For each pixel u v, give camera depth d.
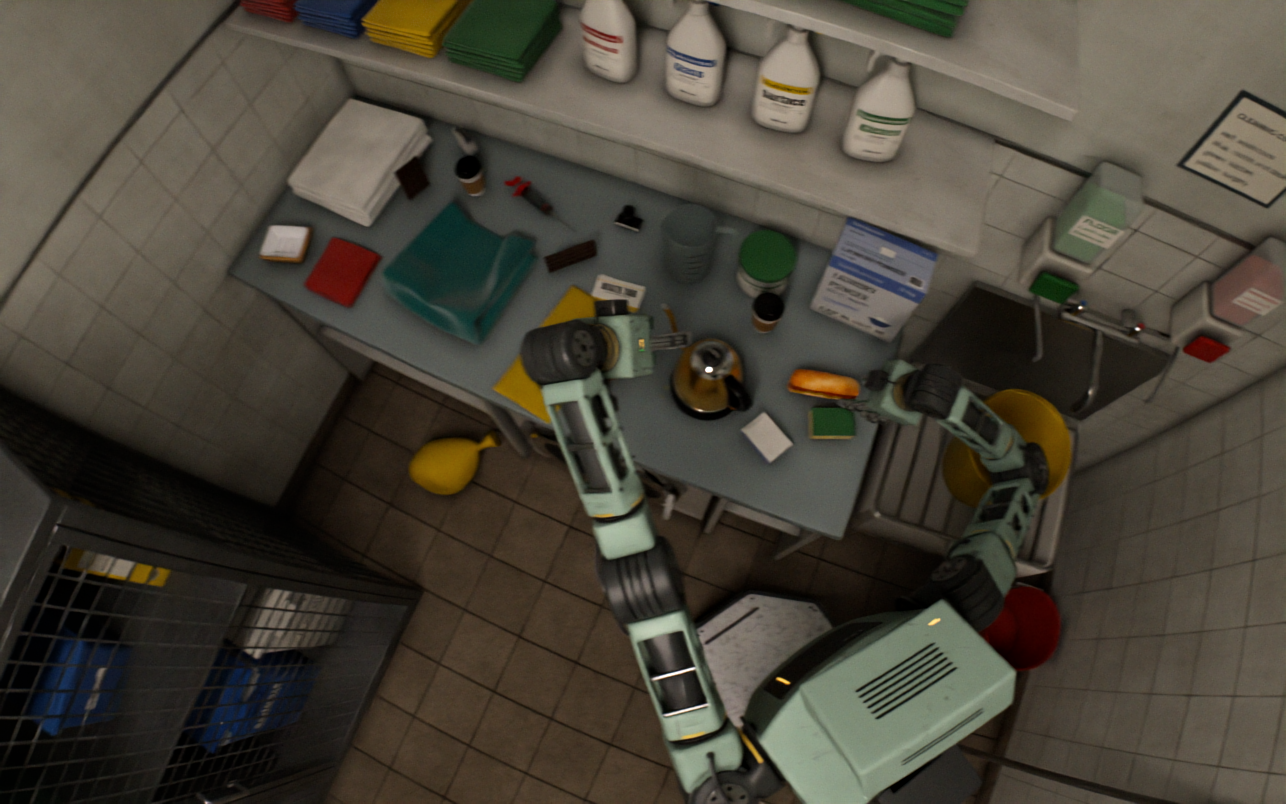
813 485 1.374
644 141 1.133
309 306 1.582
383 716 1.888
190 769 1.317
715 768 0.771
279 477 2.116
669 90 1.165
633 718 1.904
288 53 1.584
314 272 1.603
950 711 0.563
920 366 1.885
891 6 0.777
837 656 0.810
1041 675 1.760
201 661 1.104
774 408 1.455
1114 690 1.377
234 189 1.569
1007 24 0.792
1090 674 1.516
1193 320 1.150
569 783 1.802
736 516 2.210
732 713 1.692
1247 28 0.733
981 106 1.094
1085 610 1.698
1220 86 0.827
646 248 1.645
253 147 1.585
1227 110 0.850
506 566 2.137
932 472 1.948
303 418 2.168
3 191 0.955
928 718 0.565
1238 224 1.006
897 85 0.964
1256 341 1.208
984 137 1.132
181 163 1.374
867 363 1.499
